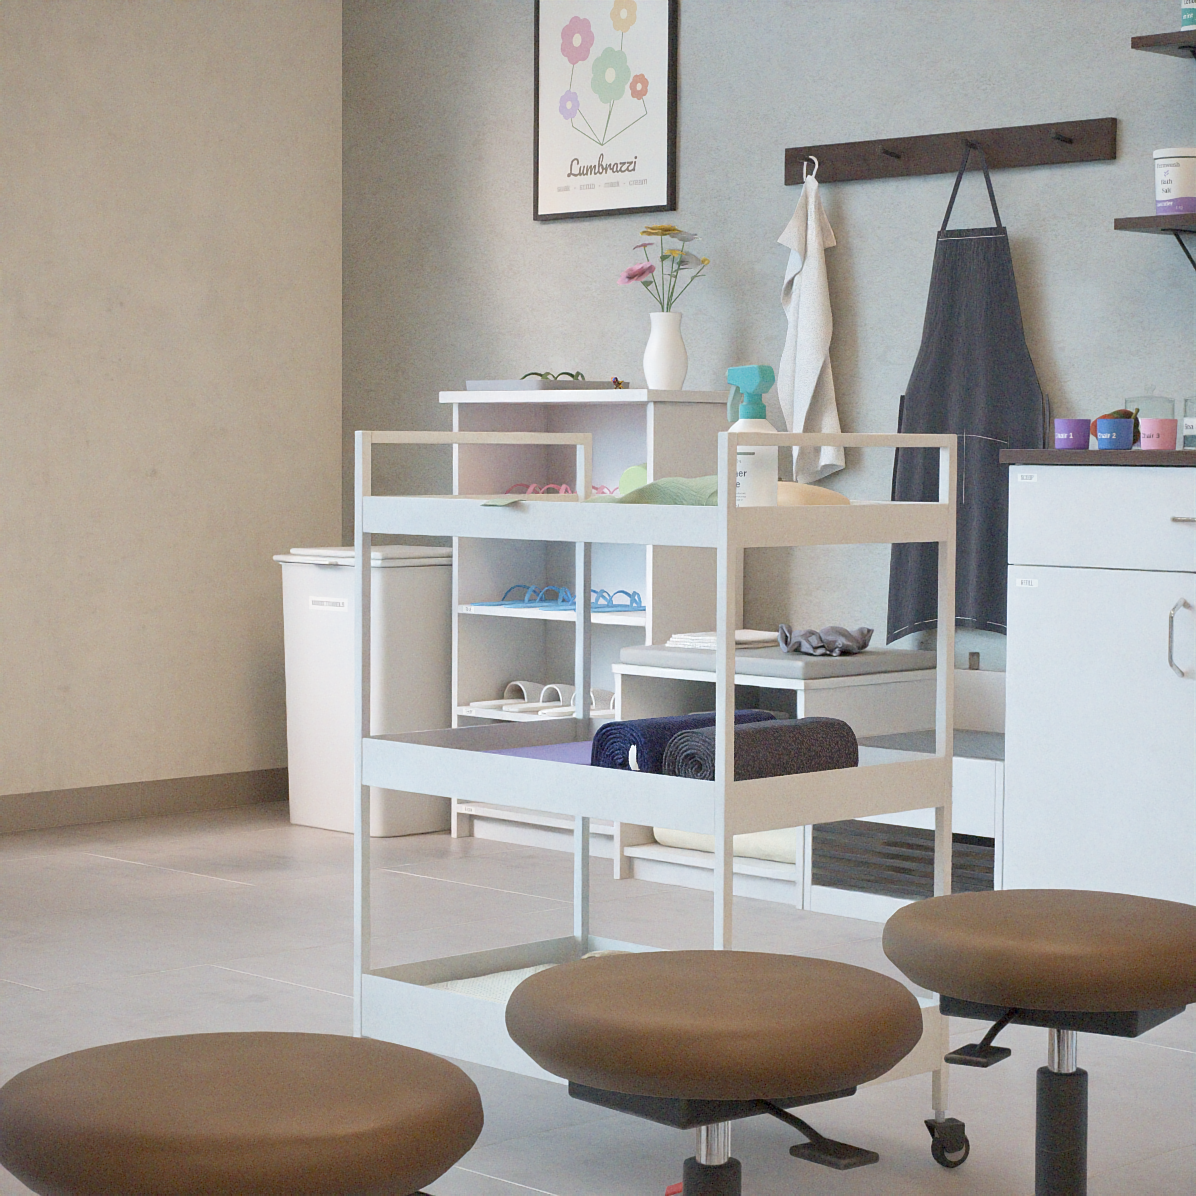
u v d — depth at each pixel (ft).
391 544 22.676
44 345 20.996
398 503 11.592
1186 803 15.475
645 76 20.381
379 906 17.666
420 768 11.549
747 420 10.678
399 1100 6.237
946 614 11.222
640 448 20.520
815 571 19.431
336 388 23.021
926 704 18.462
